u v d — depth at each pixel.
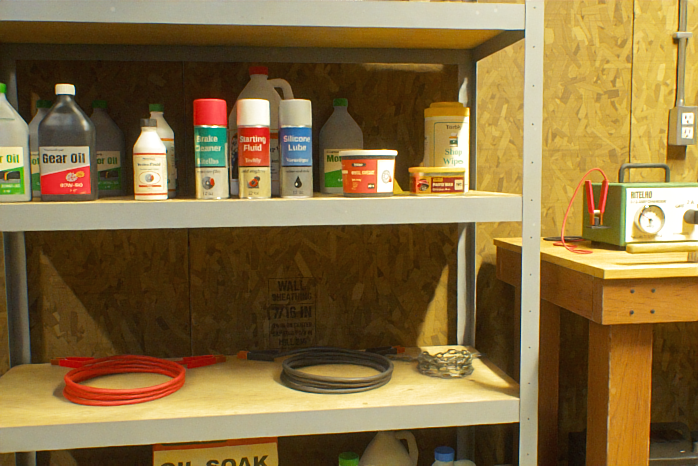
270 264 1.825
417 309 1.890
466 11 1.343
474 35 1.613
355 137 1.629
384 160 1.387
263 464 1.622
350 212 1.348
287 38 1.628
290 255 1.830
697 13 1.920
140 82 1.741
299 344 1.854
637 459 1.364
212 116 1.342
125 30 1.519
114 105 1.738
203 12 1.278
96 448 1.808
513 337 1.934
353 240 1.849
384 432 1.722
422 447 1.927
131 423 1.328
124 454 1.819
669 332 1.995
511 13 1.355
